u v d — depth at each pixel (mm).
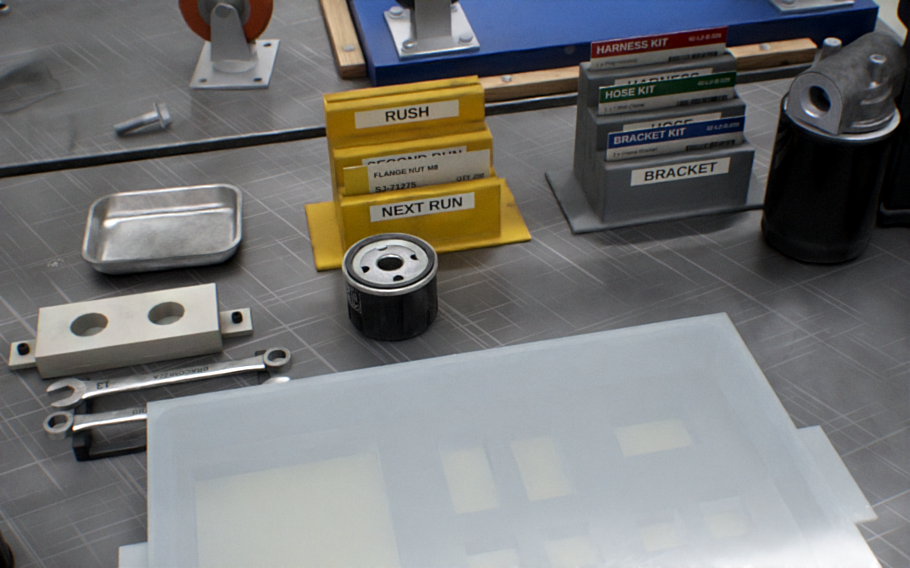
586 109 1021
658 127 994
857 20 1264
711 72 1021
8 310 959
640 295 956
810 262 985
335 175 974
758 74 1246
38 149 1153
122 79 1260
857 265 980
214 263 992
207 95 1229
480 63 1202
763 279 968
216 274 990
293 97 1222
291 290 971
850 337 910
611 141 993
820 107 911
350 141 982
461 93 985
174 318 934
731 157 1009
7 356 915
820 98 920
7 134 1176
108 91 1240
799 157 927
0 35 1349
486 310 945
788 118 926
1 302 967
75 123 1190
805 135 914
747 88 1215
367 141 981
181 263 986
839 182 923
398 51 1193
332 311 949
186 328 900
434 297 920
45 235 1040
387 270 934
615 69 1011
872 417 842
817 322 925
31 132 1178
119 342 889
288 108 1204
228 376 891
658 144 1005
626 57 1013
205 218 1053
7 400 876
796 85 900
